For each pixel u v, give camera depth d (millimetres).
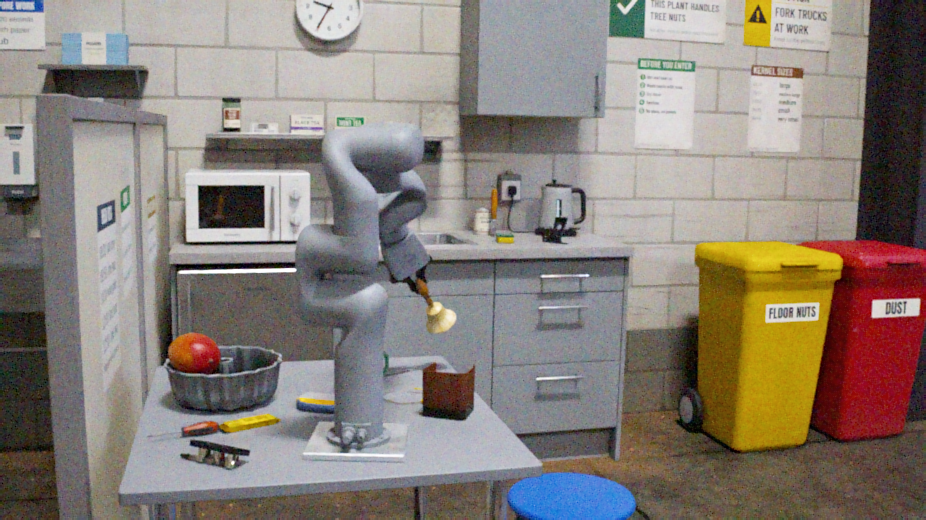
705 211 4295
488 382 3517
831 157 4430
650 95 4133
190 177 3273
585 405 3637
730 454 3798
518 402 3561
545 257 3457
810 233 4463
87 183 1703
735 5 4178
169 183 3663
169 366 1985
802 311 3693
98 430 1769
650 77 4120
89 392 1676
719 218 4319
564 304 3549
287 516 3103
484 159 3983
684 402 4112
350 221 1641
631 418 4281
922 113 4034
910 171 4282
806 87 4338
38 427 3668
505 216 4047
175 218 3689
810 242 4101
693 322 4366
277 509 3159
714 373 3923
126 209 2325
